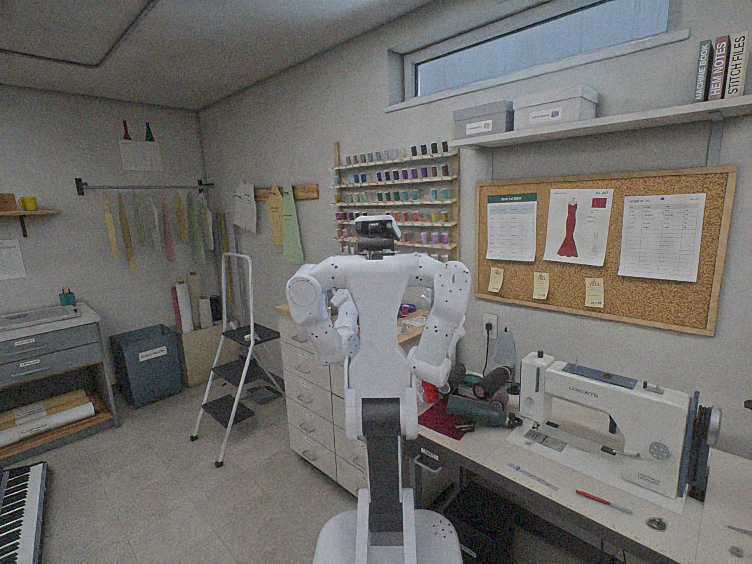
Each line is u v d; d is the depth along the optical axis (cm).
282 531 186.6
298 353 209.1
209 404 262.3
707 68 100.1
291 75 248.7
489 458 120.8
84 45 203.8
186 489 216.5
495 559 148.8
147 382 308.0
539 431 133.7
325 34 200.8
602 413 143.2
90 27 183.9
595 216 139.2
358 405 115.3
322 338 120.1
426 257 113.1
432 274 111.1
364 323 113.1
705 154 116.8
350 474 194.1
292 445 232.1
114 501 209.6
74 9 166.9
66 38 194.7
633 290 135.0
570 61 136.7
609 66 129.8
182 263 357.1
